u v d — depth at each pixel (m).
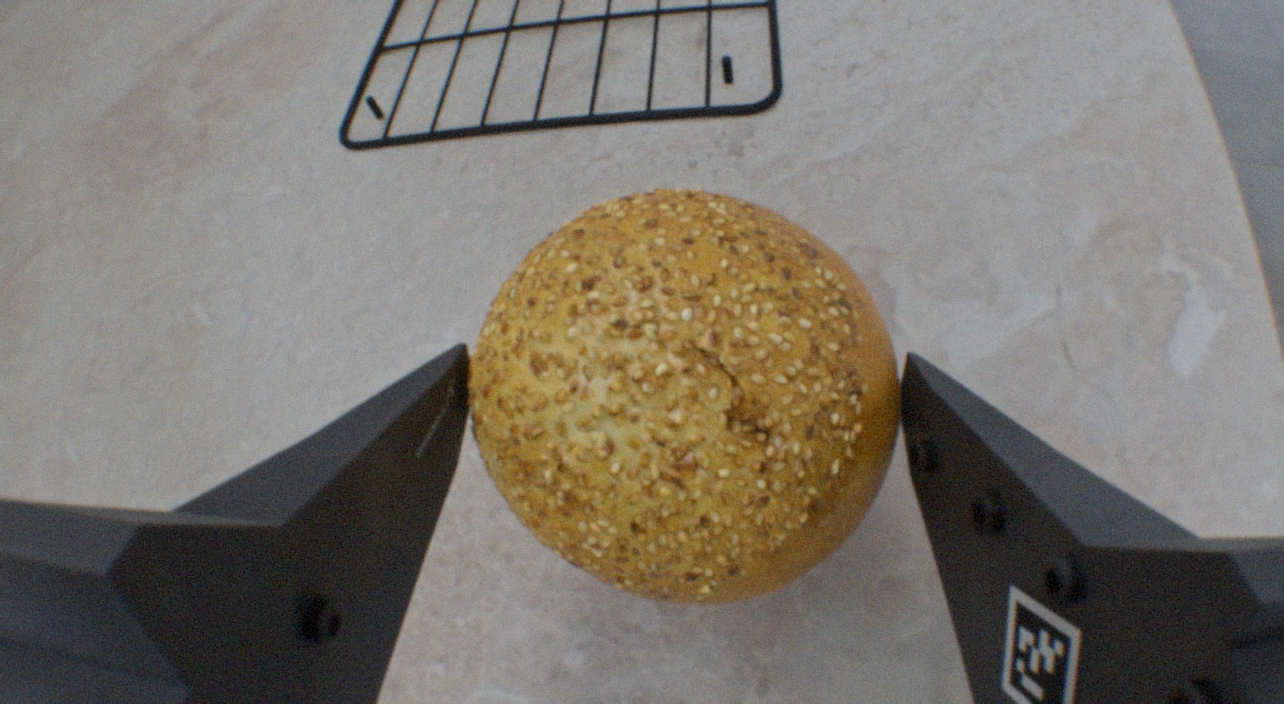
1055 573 0.072
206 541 0.062
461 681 0.178
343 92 0.299
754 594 0.118
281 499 0.079
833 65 0.259
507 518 0.198
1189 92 0.231
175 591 0.058
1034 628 0.080
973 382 0.195
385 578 0.098
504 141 0.266
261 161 0.288
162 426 0.232
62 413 0.244
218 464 0.221
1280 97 1.115
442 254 0.245
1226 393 0.179
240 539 0.067
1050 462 0.087
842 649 0.169
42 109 0.366
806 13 0.275
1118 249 0.206
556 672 0.176
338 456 0.089
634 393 0.103
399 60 0.303
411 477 0.105
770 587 0.117
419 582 0.193
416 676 0.180
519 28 0.292
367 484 0.092
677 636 0.176
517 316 0.112
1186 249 0.202
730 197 0.122
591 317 0.106
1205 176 0.213
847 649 0.168
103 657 0.057
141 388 0.242
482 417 0.116
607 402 0.104
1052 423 0.185
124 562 0.051
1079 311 0.199
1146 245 0.205
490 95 0.277
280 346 0.239
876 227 0.223
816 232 0.226
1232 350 0.184
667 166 0.247
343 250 0.254
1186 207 0.209
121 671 0.058
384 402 0.103
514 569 0.191
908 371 0.122
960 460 0.100
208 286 0.259
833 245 0.222
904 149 0.236
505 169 0.259
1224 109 1.120
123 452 0.230
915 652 0.165
